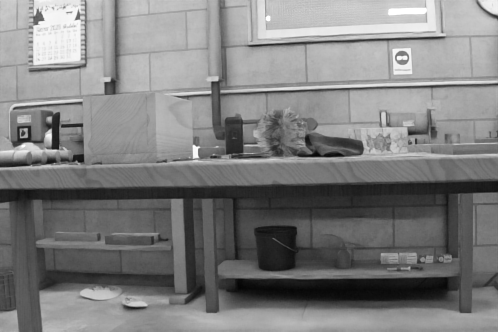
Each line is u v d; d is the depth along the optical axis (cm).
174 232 345.0
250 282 372.0
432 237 350.9
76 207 394.9
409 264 328.0
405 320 288.2
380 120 337.8
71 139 348.6
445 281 348.8
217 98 364.0
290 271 324.8
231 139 126.3
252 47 368.9
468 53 343.7
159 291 370.8
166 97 116.8
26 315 185.2
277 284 368.7
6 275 321.6
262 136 122.6
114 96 112.2
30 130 361.8
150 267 385.8
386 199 355.8
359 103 357.4
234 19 370.6
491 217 343.7
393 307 313.3
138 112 111.3
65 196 183.2
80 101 390.1
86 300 348.3
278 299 343.2
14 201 184.7
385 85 352.0
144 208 385.4
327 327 284.6
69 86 393.6
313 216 364.6
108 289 364.5
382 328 277.7
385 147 117.0
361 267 327.1
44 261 382.3
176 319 306.9
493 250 343.9
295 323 293.6
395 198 354.7
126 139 111.9
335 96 360.0
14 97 402.2
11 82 402.4
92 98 113.0
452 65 345.9
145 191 178.0
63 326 293.2
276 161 95.7
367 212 358.2
